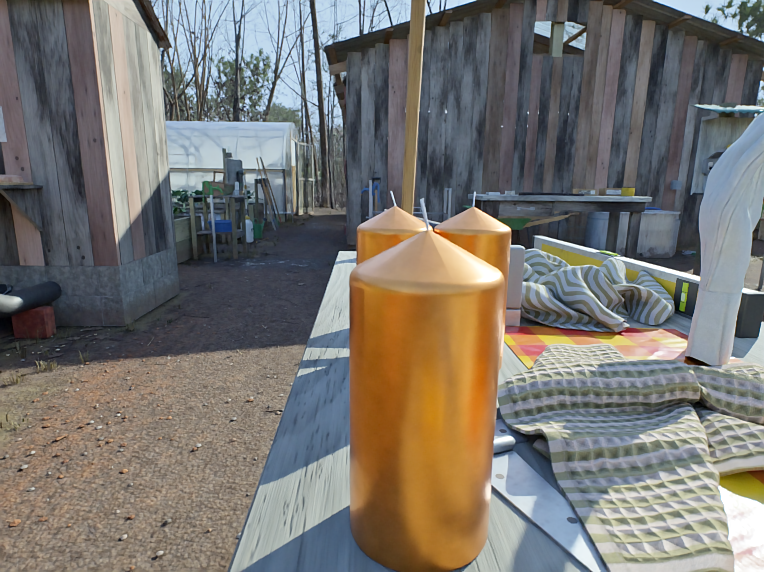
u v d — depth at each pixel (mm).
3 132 2840
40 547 1241
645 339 539
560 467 280
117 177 3024
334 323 591
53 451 1687
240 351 2692
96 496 1443
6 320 2894
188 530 1312
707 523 229
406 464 201
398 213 422
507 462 296
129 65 3176
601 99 6569
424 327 186
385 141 6594
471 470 207
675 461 277
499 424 342
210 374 2366
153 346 2758
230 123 11916
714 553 212
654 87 6557
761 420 329
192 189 11407
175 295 3965
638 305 627
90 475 1547
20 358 2555
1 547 1240
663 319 591
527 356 482
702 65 6516
